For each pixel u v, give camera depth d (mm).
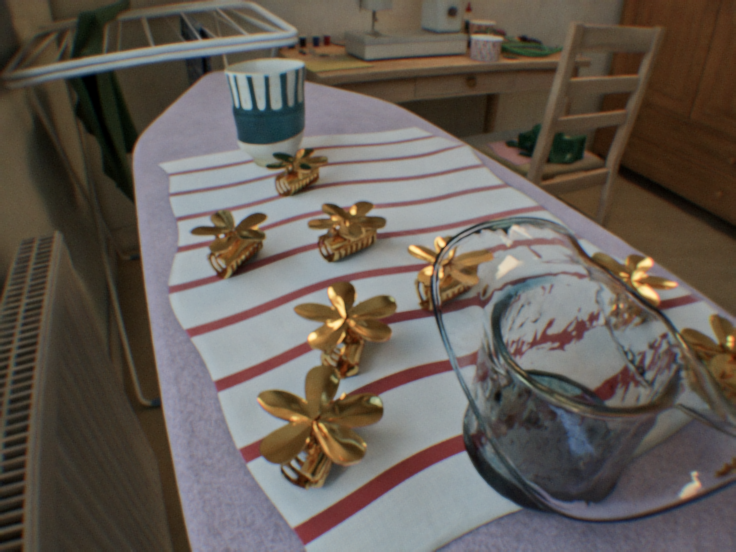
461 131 2396
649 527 197
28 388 453
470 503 209
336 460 192
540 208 437
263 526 200
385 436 239
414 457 229
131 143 1278
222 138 583
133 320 1638
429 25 1638
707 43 1968
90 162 1739
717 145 2076
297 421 211
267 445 200
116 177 1126
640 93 1475
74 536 422
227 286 337
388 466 225
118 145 1080
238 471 222
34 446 394
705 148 2138
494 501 210
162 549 791
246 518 203
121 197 1867
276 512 206
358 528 199
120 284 1806
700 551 185
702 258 2005
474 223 414
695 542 189
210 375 271
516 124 2516
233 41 863
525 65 1642
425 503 209
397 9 1919
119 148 1086
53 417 458
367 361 281
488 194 458
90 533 458
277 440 203
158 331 303
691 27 2015
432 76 1565
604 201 1726
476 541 196
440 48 1621
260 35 880
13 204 770
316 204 438
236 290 334
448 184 475
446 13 1582
